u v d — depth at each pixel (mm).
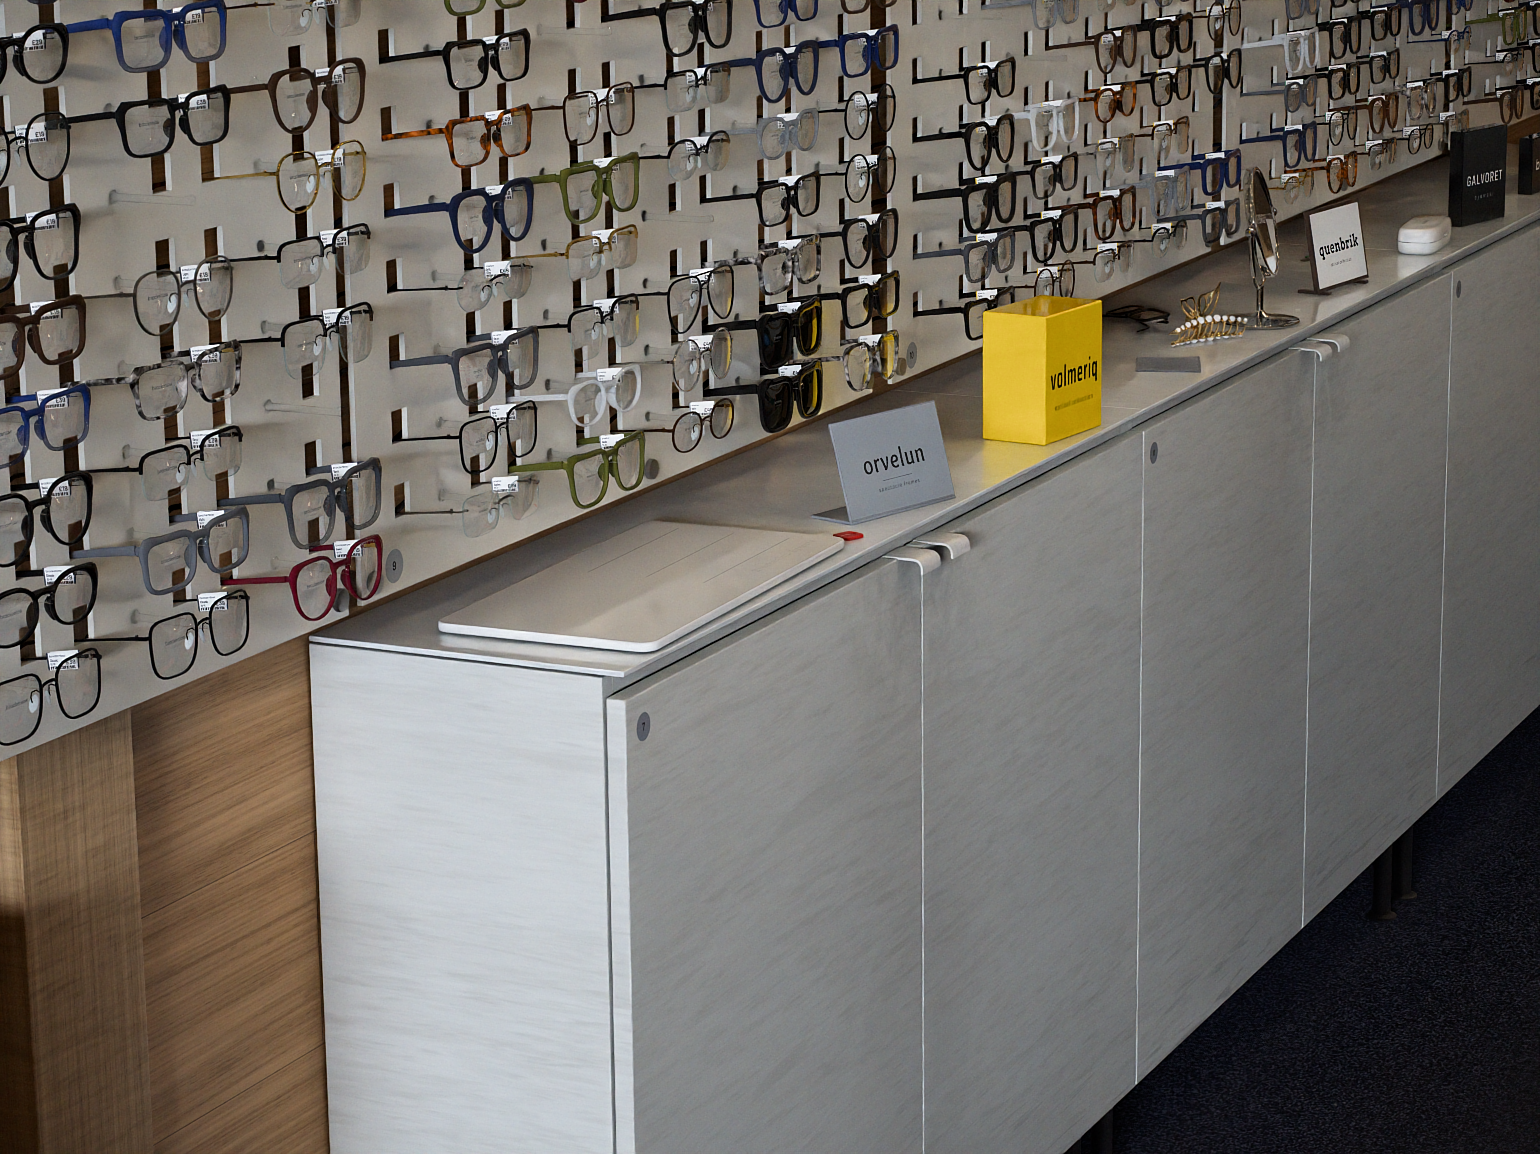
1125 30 4307
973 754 3771
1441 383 5180
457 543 3177
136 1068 2963
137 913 2945
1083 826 4073
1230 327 4530
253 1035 3186
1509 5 6002
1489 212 5460
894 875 3618
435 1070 3241
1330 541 4785
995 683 3806
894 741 3588
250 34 2821
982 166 3967
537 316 3265
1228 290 4891
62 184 2772
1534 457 5676
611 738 3095
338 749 3213
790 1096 3448
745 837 3311
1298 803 4765
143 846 3014
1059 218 4176
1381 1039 4899
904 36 3906
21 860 2804
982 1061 3869
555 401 3308
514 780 3142
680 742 3179
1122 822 4183
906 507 3643
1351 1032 4925
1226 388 4368
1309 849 4826
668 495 3724
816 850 3450
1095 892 4126
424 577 3134
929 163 3994
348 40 2954
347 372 3223
